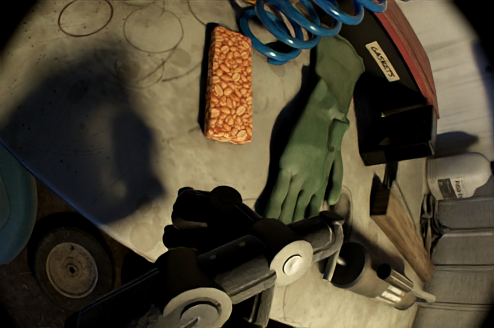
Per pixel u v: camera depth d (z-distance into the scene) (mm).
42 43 130
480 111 440
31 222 713
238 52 223
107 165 165
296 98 282
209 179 212
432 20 352
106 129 166
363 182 350
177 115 200
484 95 395
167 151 193
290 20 261
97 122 162
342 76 320
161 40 194
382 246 378
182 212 113
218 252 79
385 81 354
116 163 170
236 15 246
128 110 177
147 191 182
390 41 282
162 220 186
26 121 127
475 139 521
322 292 281
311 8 234
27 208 664
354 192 333
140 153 181
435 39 388
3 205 531
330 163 289
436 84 489
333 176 290
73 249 787
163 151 191
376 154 327
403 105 373
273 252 76
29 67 125
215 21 229
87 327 57
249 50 231
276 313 239
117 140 171
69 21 143
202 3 221
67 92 148
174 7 202
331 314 290
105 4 161
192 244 141
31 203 697
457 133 558
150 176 184
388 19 244
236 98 217
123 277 984
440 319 458
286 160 242
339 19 176
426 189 573
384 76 346
